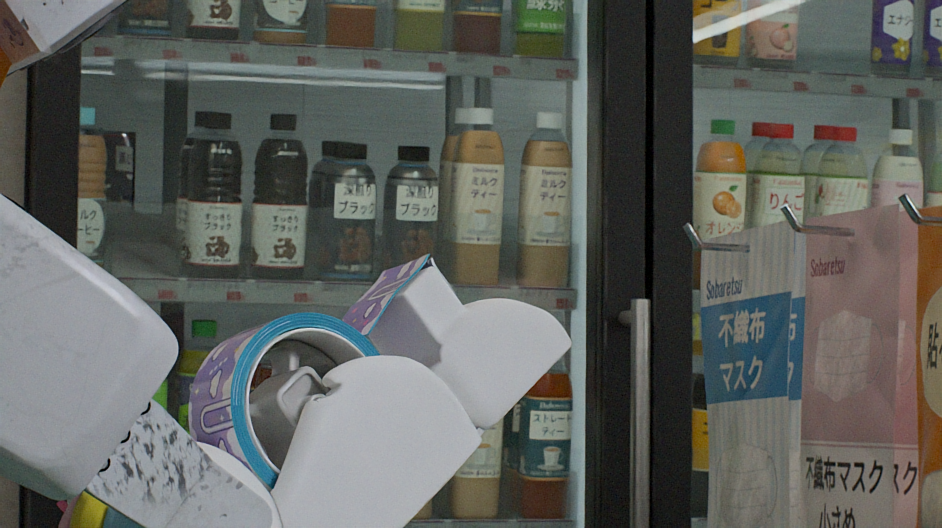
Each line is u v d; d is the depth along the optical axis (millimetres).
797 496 1388
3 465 401
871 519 1251
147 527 465
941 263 1198
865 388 1263
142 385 408
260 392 530
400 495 523
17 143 2713
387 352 559
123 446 456
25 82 2719
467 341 545
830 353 1306
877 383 1254
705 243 1423
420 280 544
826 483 1302
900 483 1265
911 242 1274
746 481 1407
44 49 456
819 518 1312
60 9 456
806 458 1337
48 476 401
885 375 1249
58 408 399
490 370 547
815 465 1319
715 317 1463
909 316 1267
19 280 399
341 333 532
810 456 1330
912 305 1266
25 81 2719
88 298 402
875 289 1265
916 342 1221
